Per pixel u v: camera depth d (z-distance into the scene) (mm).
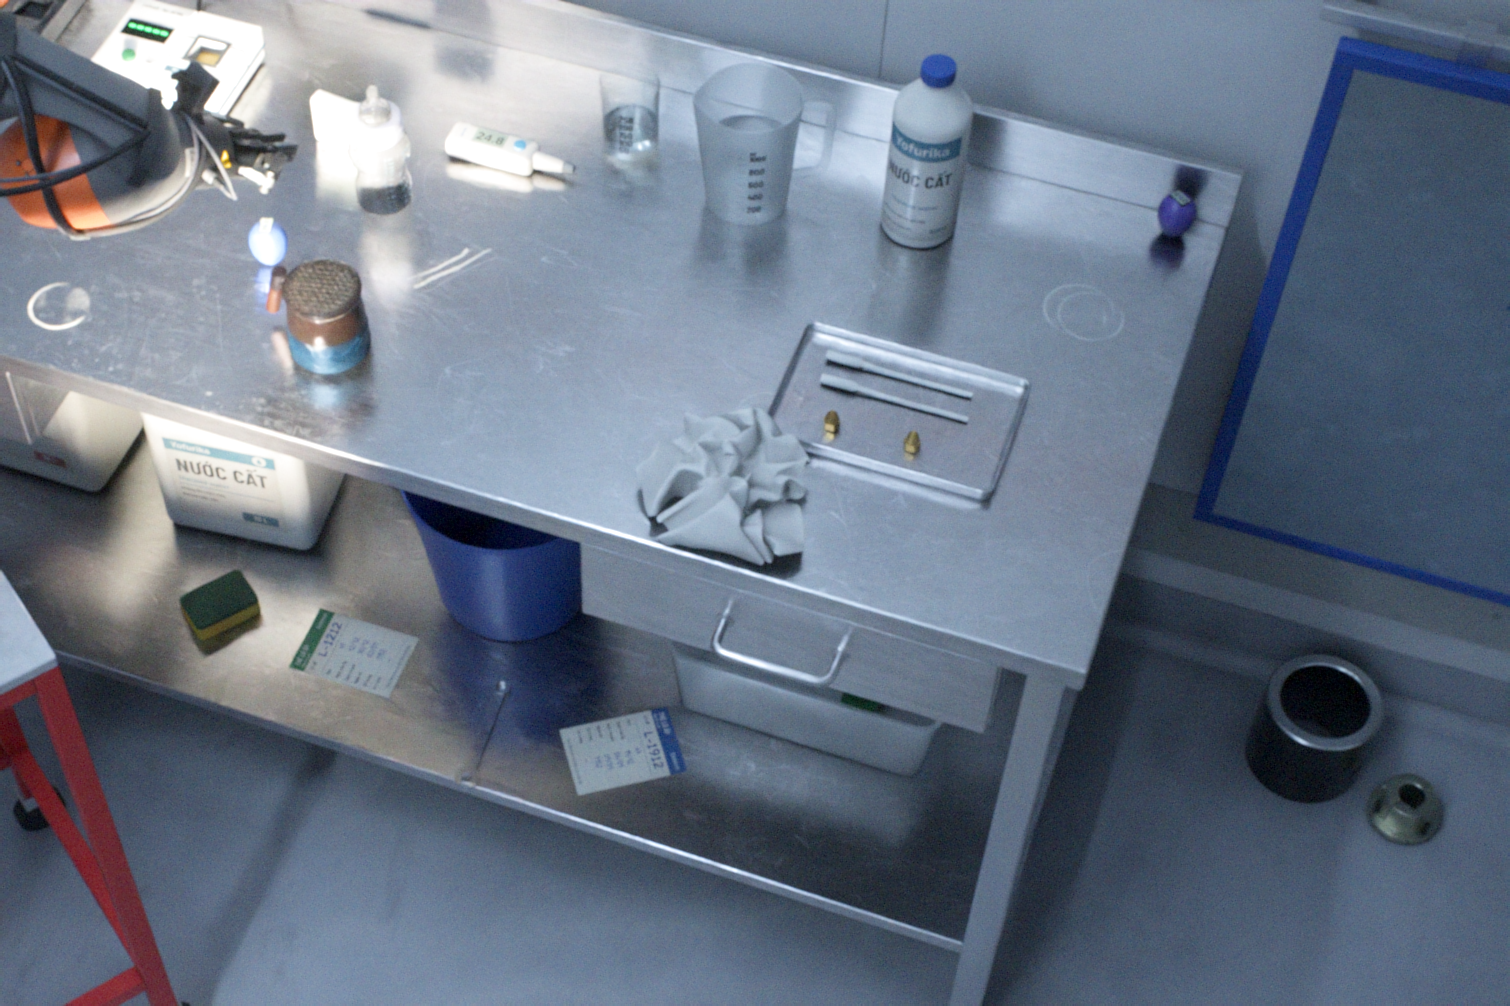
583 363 2650
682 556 2498
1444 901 3264
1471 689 3362
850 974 3210
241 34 2896
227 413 2614
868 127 2838
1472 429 2865
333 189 2812
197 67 2393
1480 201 2583
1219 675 3483
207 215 2789
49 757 3425
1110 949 3227
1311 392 2914
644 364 2648
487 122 2874
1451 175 2569
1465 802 3354
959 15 2768
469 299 2707
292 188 2814
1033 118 2752
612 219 2778
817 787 3117
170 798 3383
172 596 3309
